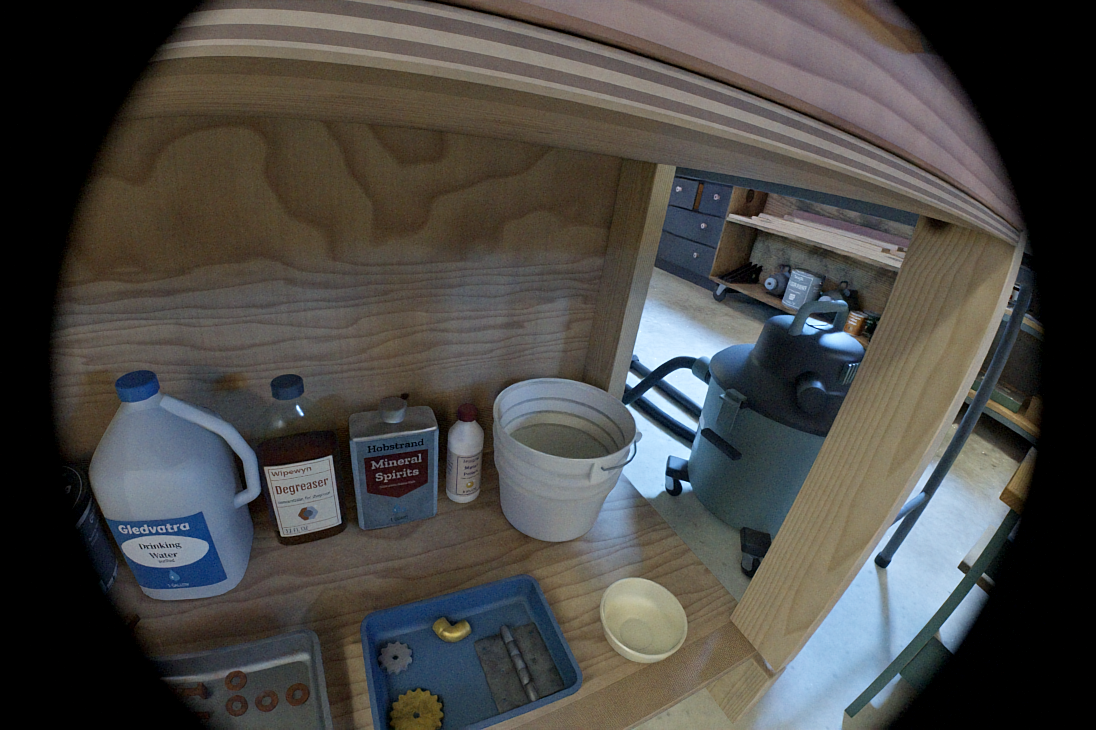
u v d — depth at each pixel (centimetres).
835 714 56.8
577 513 62.2
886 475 37.7
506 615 53.1
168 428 41.7
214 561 46.2
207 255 49.6
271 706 38.4
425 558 59.6
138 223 44.4
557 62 7.9
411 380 70.1
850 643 68.7
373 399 68.6
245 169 47.6
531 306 73.8
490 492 73.1
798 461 72.7
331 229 55.1
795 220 217.2
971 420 69.3
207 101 16.7
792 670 64.1
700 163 31.7
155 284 48.0
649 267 69.8
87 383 48.0
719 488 84.0
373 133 52.2
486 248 65.8
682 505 98.0
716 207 272.6
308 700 40.1
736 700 55.3
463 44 7.1
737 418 77.8
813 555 44.9
